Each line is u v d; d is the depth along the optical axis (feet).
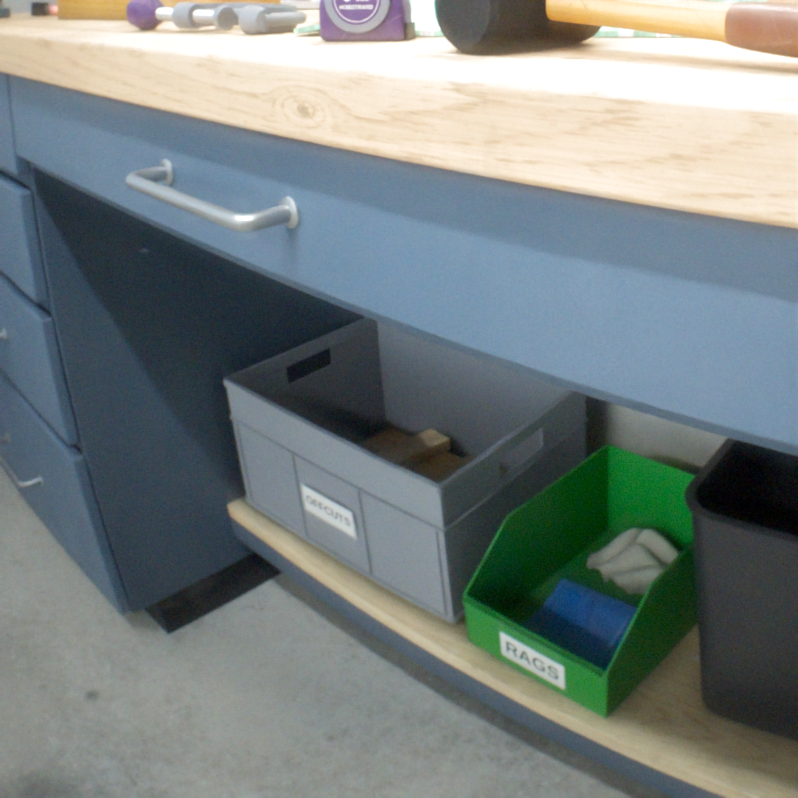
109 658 2.813
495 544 2.742
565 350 1.189
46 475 3.140
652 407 1.183
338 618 3.366
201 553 3.268
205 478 3.321
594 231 1.138
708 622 2.177
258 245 1.644
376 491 2.844
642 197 1.026
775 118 0.914
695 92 1.006
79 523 2.947
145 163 1.929
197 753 2.372
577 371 1.180
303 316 3.826
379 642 3.224
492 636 2.553
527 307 1.223
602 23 1.424
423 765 2.493
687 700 2.320
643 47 1.602
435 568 2.721
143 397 3.080
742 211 0.948
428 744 2.612
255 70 1.491
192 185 1.788
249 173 1.632
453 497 2.710
